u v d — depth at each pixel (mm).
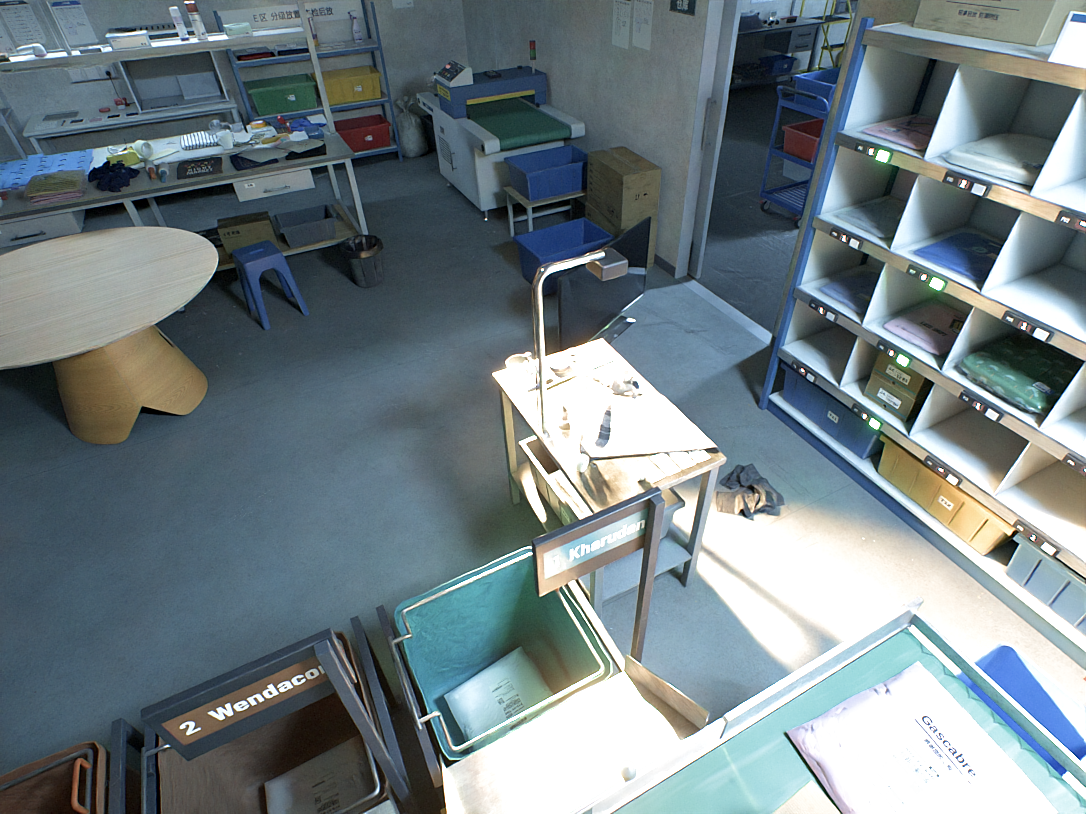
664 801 1211
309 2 5617
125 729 1569
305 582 2545
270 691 946
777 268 4485
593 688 1539
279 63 5781
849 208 2617
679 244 4235
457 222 5236
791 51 7718
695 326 3930
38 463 3122
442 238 5005
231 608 2461
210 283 4522
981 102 2058
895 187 2683
